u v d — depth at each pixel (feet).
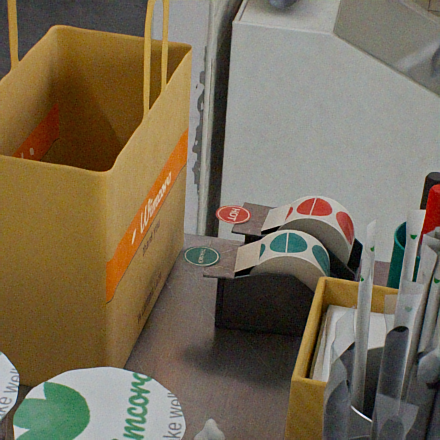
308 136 7.196
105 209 2.416
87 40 3.050
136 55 3.041
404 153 7.142
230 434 2.646
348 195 7.380
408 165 7.183
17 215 2.476
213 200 8.003
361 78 6.914
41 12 6.928
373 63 6.847
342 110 7.055
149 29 2.503
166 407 2.106
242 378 2.826
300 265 2.886
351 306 2.852
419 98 6.919
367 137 7.126
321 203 3.113
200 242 3.361
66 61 3.105
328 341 2.699
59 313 2.601
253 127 7.230
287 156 7.302
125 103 3.129
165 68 2.720
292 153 7.284
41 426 2.041
